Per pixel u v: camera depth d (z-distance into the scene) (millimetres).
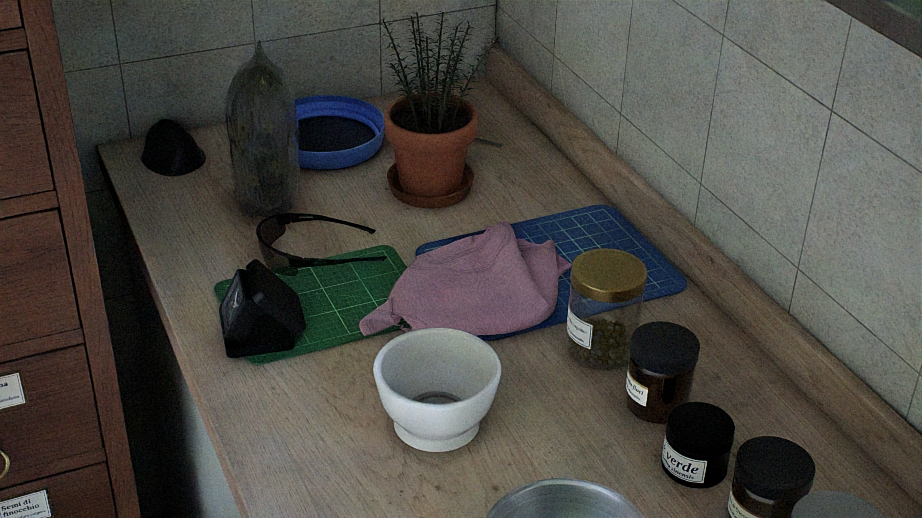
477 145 1885
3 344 1449
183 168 1794
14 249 1391
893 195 1249
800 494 1187
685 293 1582
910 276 1252
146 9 1789
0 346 1452
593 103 1788
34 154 1341
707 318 1540
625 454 1339
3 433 1515
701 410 1308
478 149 1875
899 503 1289
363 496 1280
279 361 1456
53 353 1483
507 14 1991
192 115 1906
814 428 1379
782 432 1373
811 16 1306
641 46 1632
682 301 1568
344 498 1278
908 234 1241
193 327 1505
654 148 1657
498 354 1474
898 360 1296
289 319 1438
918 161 1207
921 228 1223
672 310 1552
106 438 1584
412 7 1961
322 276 1591
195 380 1425
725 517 1267
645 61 1631
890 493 1300
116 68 1817
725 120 1491
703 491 1296
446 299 1535
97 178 1897
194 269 1605
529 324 1498
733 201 1512
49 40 1285
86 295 1462
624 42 1671
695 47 1517
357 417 1379
